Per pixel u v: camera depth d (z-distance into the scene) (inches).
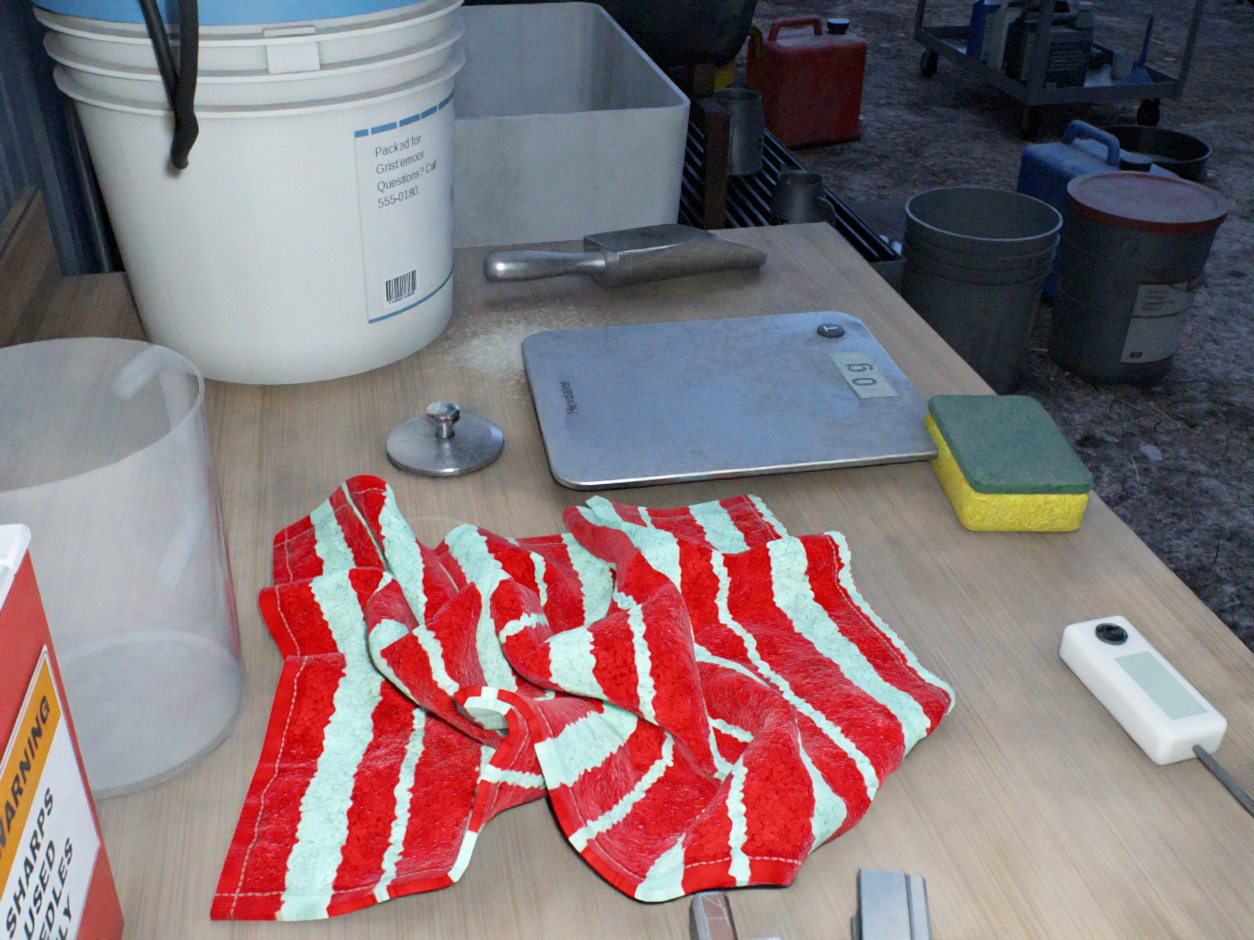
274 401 30.06
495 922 17.31
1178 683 20.51
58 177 75.48
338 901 17.29
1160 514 87.26
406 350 32.07
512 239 53.86
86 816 15.55
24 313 32.08
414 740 20.03
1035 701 21.27
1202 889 17.92
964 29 188.52
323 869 17.81
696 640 22.26
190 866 18.09
